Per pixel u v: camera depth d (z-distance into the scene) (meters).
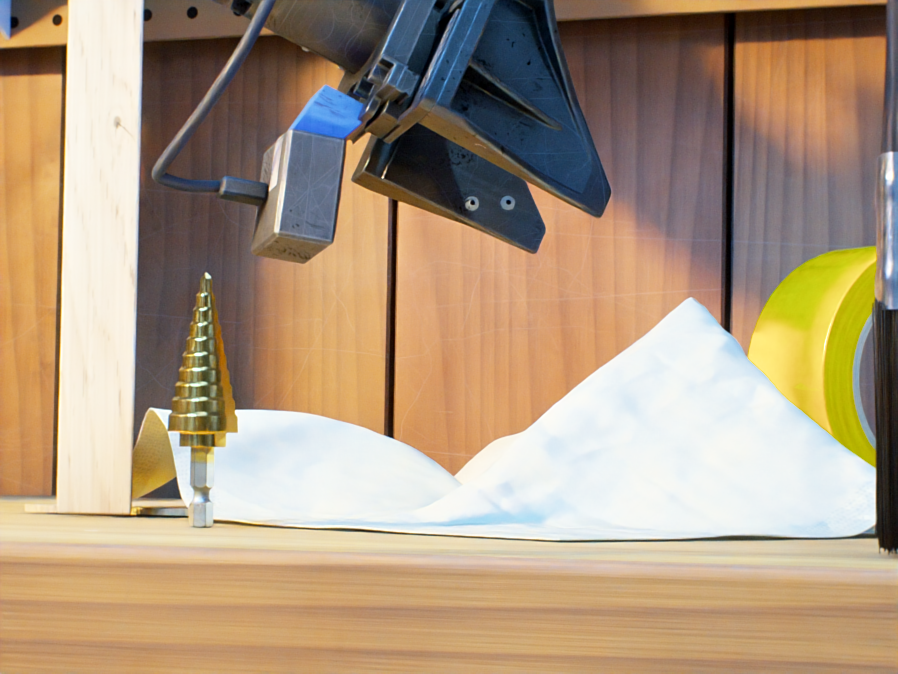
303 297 1.239
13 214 1.301
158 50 1.275
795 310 0.988
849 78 1.146
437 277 1.214
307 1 0.938
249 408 1.247
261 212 0.951
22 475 1.291
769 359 0.991
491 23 0.933
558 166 0.936
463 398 1.206
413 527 0.724
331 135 0.940
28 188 1.298
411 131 1.006
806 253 1.149
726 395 0.796
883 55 1.141
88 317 0.844
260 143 1.252
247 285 1.251
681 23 1.176
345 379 1.229
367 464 0.847
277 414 0.850
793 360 0.977
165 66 1.273
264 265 1.248
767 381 0.804
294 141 0.928
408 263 1.220
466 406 1.205
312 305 1.237
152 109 1.275
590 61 1.191
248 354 1.249
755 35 1.163
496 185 1.010
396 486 0.841
